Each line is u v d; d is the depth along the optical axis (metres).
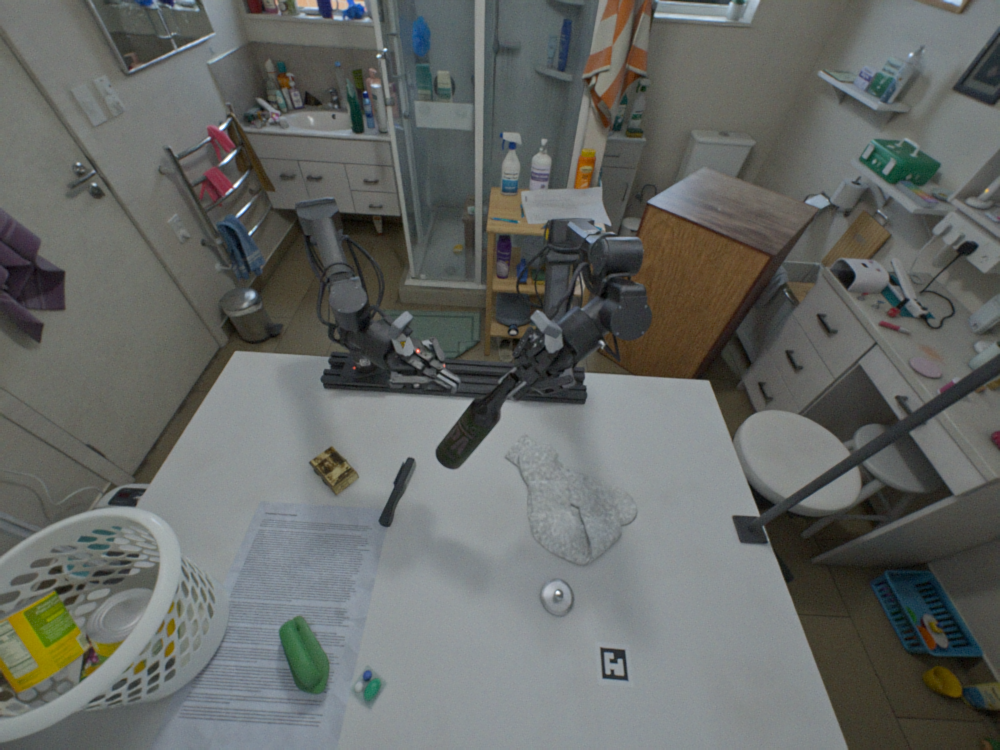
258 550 0.837
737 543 0.890
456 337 2.432
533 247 2.035
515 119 2.648
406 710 0.684
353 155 2.415
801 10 2.194
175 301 1.962
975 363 1.303
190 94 1.974
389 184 2.541
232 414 1.046
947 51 1.650
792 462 1.285
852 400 1.686
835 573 1.659
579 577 0.831
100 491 1.549
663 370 2.137
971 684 1.436
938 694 1.413
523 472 0.956
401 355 0.668
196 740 0.649
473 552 0.853
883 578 1.571
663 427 1.080
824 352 1.656
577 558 0.844
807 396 1.732
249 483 0.929
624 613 0.793
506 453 0.999
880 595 1.586
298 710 0.678
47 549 0.602
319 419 1.048
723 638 0.773
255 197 2.324
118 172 1.632
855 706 1.381
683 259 1.730
